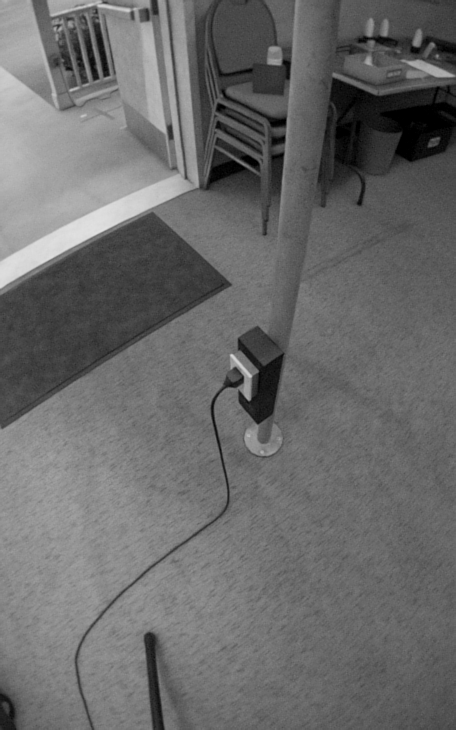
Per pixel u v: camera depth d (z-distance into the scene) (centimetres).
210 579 113.3
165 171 229.1
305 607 108.0
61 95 291.7
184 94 169.2
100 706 90.1
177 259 184.7
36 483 129.0
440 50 196.7
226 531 121.4
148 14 144.3
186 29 135.8
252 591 111.2
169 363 154.8
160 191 216.3
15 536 118.5
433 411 142.0
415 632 101.1
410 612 104.7
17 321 167.4
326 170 186.2
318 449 135.6
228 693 94.0
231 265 182.5
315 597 109.5
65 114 296.3
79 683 93.3
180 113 183.3
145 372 152.8
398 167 234.2
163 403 145.8
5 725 71.4
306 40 31.3
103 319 166.4
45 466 132.5
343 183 220.5
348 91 223.2
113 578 112.9
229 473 131.7
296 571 114.2
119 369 153.7
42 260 188.6
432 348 157.2
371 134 203.3
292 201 50.2
